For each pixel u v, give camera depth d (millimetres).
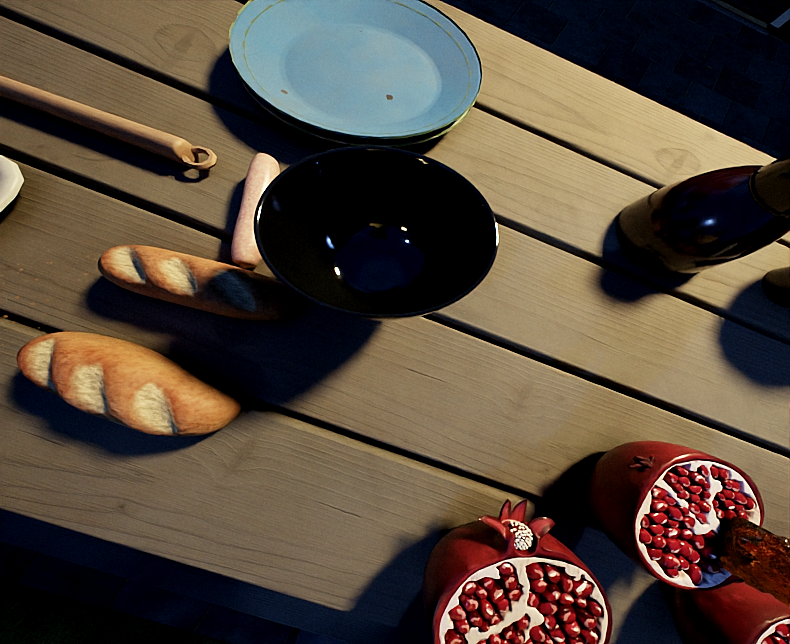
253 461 167
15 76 187
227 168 196
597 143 247
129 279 144
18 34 192
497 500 183
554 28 1296
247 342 178
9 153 190
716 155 264
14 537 376
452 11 250
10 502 148
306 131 187
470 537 145
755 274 245
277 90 191
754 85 1424
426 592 132
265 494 165
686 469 150
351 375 183
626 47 1343
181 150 177
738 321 242
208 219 188
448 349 195
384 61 213
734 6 1471
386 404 183
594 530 188
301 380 179
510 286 211
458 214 134
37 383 131
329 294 145
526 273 214
